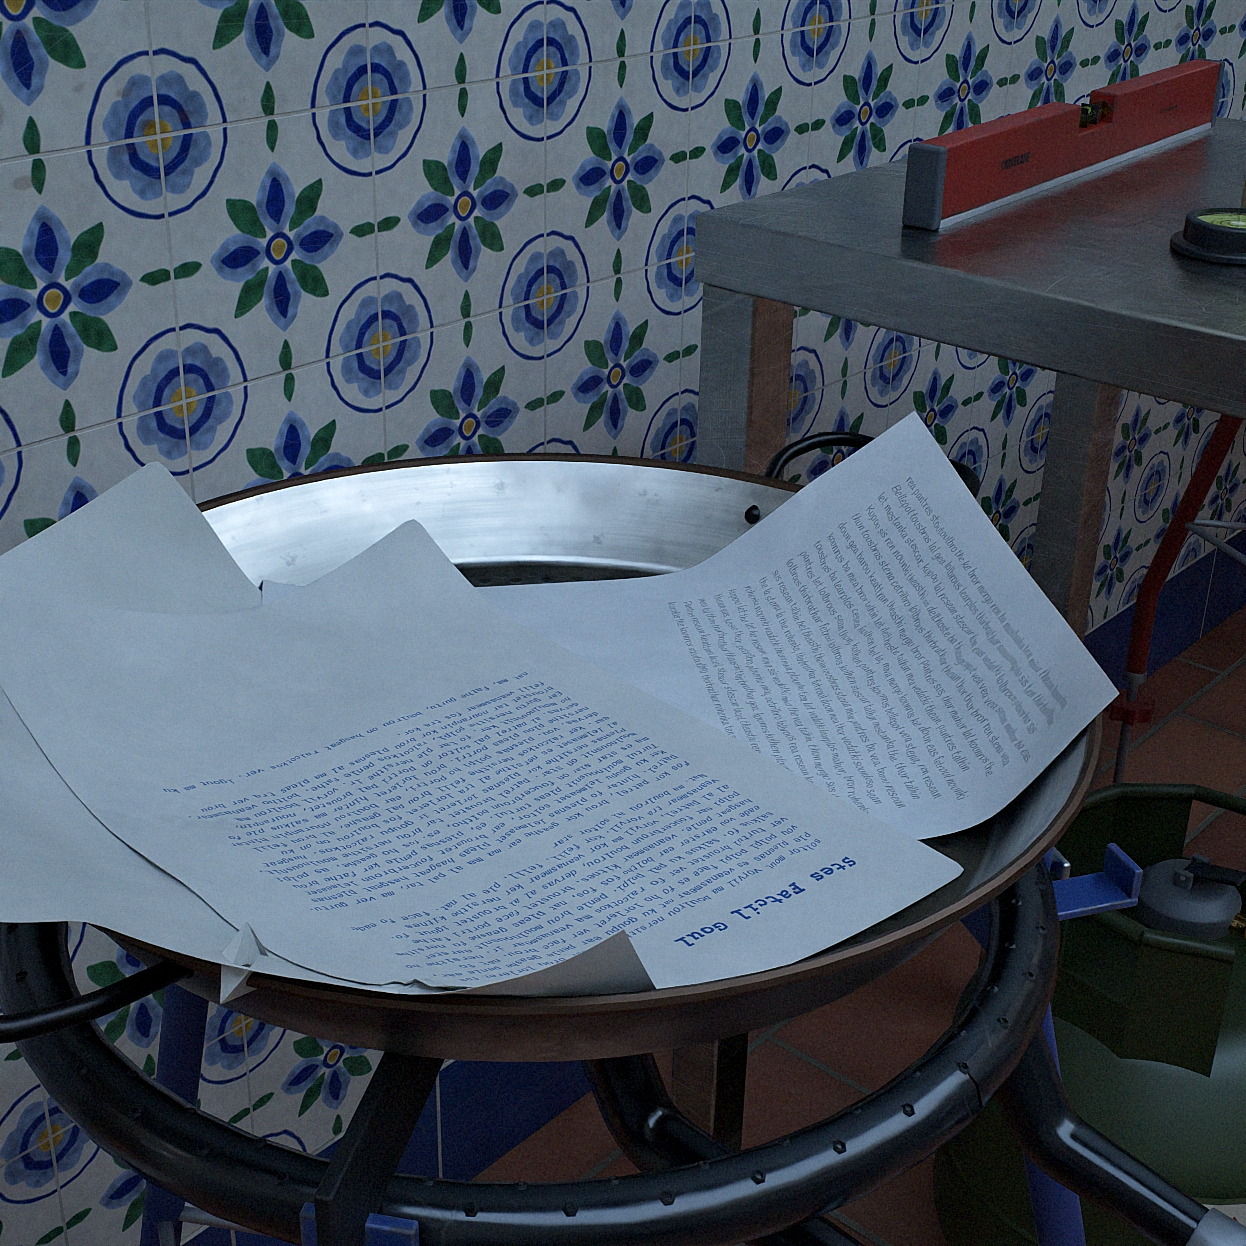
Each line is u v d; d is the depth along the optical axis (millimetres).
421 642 699
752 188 1364
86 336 963
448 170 1123
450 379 1182
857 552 721
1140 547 2162
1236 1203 1172
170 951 459
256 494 736
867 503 729
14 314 926
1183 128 1226
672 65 1252
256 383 1060
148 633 668
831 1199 504
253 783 599
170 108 958
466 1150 1471
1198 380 846
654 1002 445
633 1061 570
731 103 1314
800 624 713
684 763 621
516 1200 486
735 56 1301
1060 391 1415
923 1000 1713
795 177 1402
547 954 515
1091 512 1451
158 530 702
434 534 767
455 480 772
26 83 892
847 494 736
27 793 541
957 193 998
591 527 774
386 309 1120
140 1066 1162
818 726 647
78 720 601
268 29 990
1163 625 2295
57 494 980
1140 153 1180
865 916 544
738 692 670
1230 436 1785
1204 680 2308
